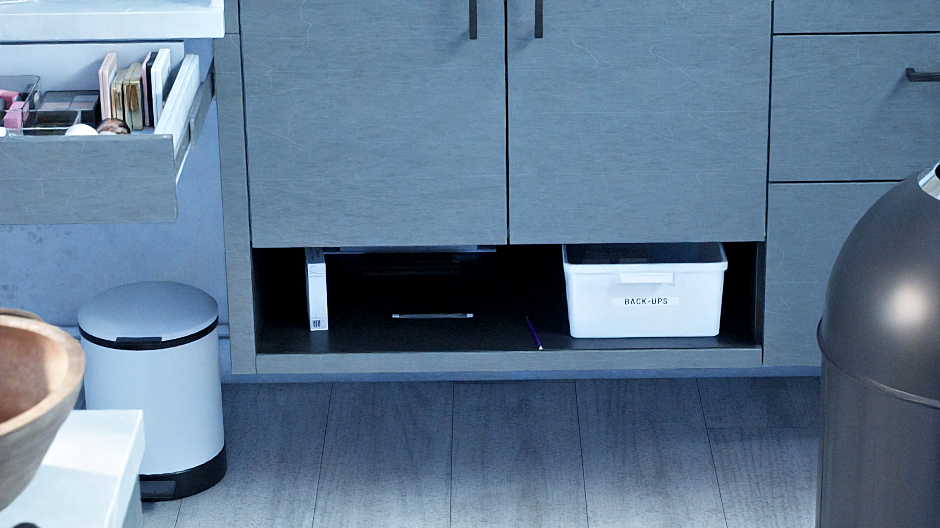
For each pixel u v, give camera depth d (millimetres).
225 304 3841
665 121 3150
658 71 3126
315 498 3489
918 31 3119
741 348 3267
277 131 3157
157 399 3429
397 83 3133
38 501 1555
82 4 3121
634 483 3519
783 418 3722
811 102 3141
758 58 3120
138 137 2730
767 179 3200
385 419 3741
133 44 3098
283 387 3861
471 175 3178
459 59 3121
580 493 3491
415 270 3525
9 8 3107
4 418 1613
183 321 3417
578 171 3175
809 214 3196
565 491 3498
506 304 3424
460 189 3184
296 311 3411
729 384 3846
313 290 3322
